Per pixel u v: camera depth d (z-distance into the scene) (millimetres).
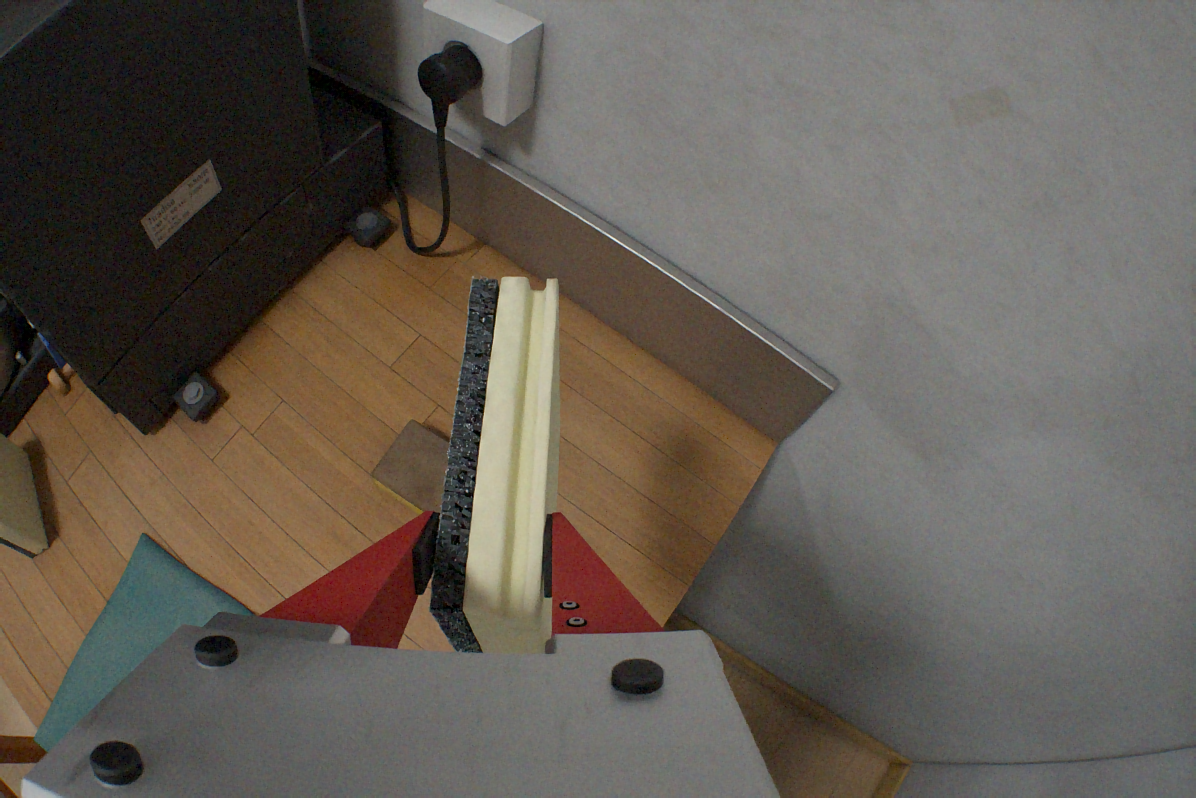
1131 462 358
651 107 434
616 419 618
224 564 515
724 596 1078
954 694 827
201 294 506
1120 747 612
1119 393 334
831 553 749
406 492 531
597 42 414
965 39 258
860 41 301
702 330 570
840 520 683
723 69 374
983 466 480
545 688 72
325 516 546
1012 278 346
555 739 62
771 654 1173
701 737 62
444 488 177
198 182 424
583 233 568
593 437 607
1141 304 282
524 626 166
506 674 75
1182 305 257
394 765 56
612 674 73
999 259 343
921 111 310
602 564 141
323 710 64
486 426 186
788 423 592
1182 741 492
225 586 507
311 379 595
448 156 596
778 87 361
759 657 1231
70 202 321
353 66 589
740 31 344
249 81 404
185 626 79
